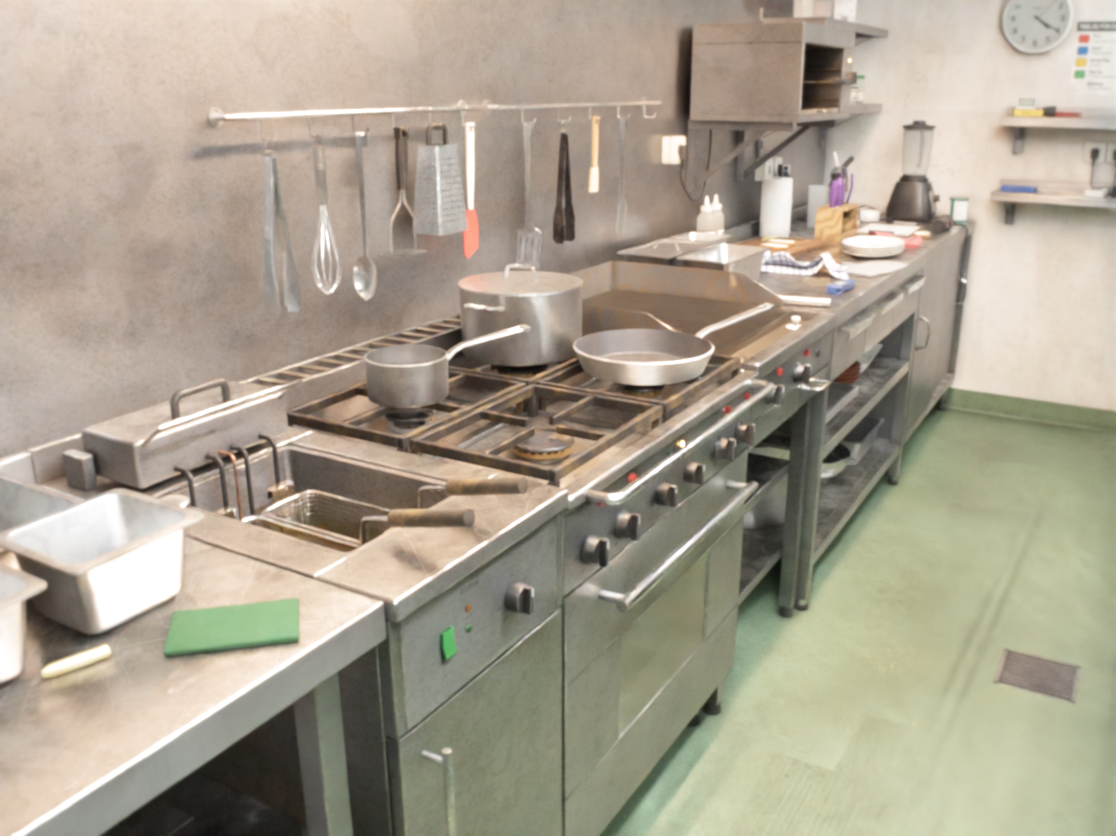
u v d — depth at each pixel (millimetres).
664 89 3169
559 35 2595
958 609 2938
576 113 2731
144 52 1565
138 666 1022
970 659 2678
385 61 2048
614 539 1671
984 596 3011
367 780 1274
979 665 2649
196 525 1356
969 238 4509
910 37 4430
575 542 1550
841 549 3329
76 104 1481
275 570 1229
